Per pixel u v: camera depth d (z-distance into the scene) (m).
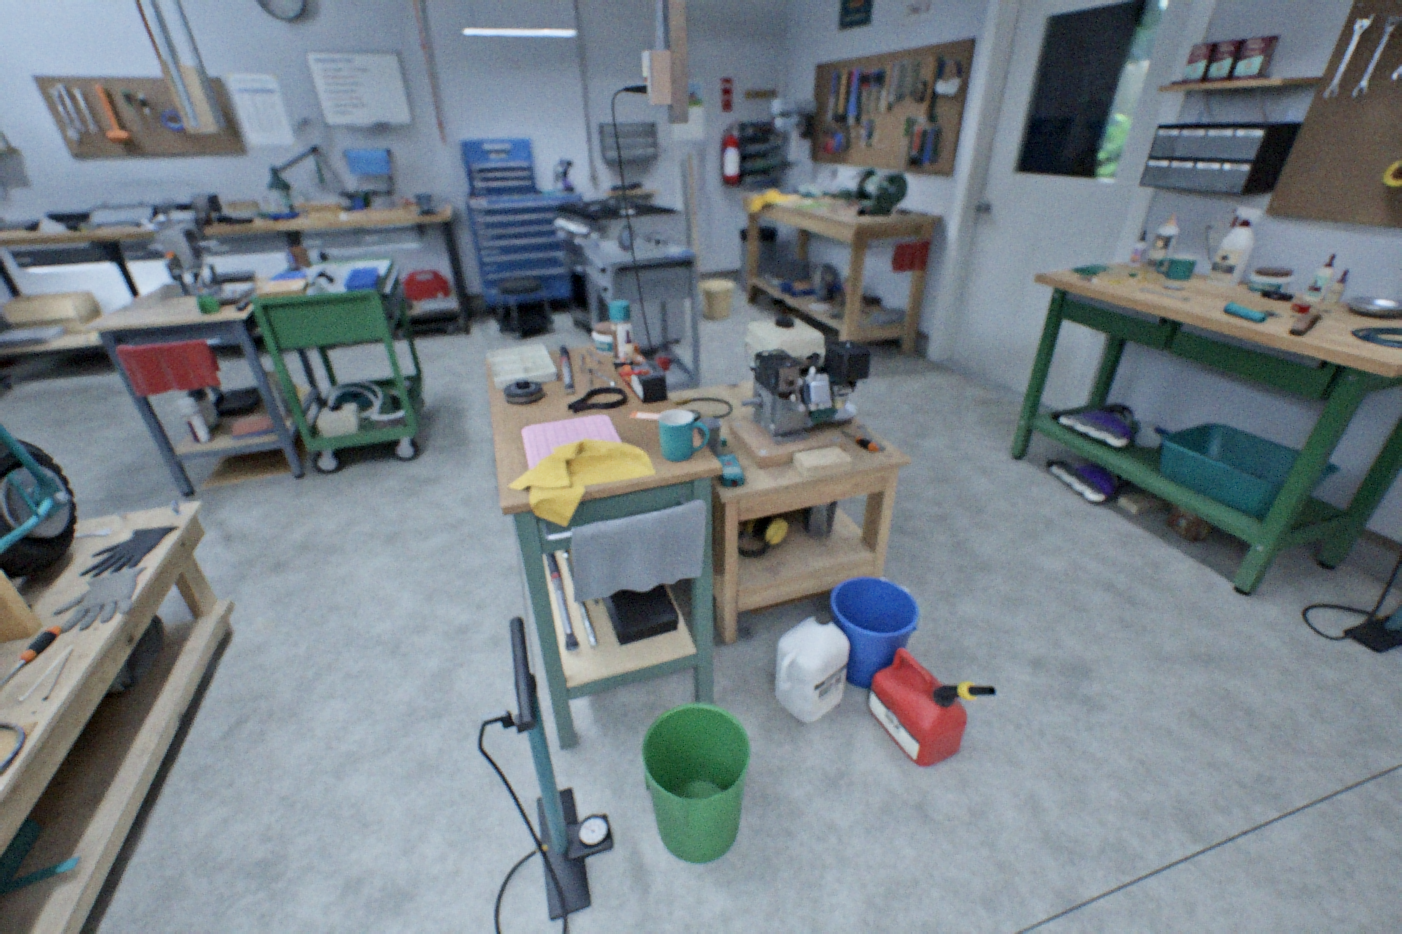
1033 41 3.198
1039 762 1.607
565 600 1.817
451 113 4.834
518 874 1.399
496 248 4.934
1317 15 2.099
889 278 4.504
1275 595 2.130
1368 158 2.021
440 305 4.884
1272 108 2.246
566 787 1.576
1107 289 2.363
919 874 1.380
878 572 2.045
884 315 4.223
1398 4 1.909
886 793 1.542
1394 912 1.309
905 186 3.742
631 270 3.077
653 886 1.370
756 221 5.234
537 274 5.097
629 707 1.783
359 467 3.072
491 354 2.011
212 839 1.491
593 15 4.833
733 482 1.696
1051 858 1.405
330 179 4.788
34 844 1.376
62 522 1.659
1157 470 2.437
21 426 3.588
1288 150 2.215
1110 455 2.549
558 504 1.279
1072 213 3.151
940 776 1.579
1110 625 2.022
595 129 5.194
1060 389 3.397
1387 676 1.829
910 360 4.198
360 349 4.680
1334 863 1.391
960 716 1.563
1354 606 2.078
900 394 3.700
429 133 4.849
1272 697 1.770
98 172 4.370
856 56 4.430
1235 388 2.507
